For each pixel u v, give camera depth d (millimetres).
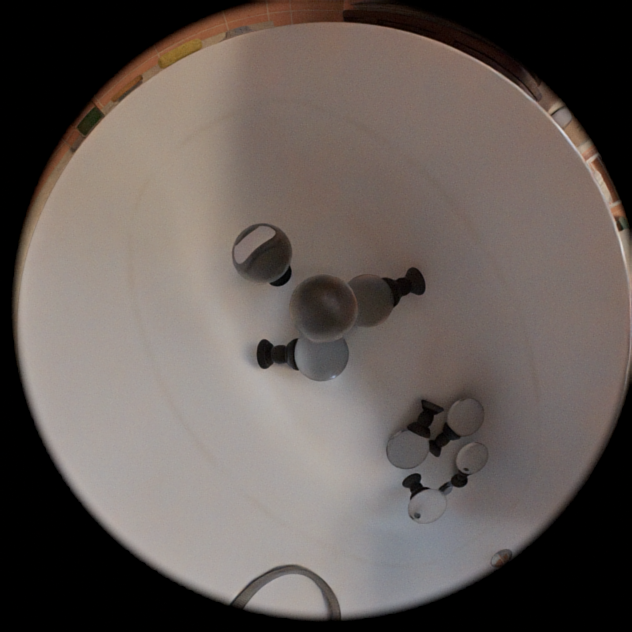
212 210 377
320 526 194
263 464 246
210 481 143
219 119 243
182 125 204
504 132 76
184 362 252
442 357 384
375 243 404
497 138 89
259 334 393
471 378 354
